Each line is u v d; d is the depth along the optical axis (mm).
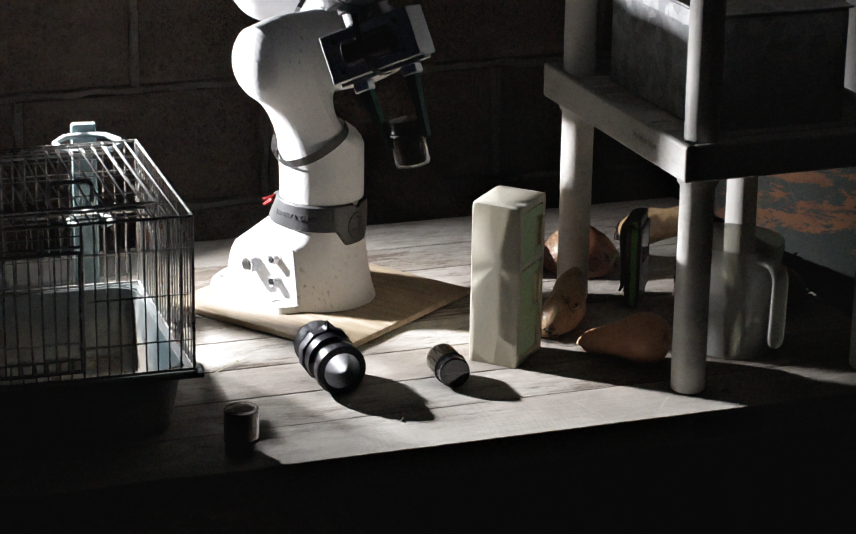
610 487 4619
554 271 3485
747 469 3848
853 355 3164
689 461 3063
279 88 3179
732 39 3011
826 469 3781
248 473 2841
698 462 3068
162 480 2809
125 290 3155
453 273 3490
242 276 3372
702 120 2964
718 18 2928
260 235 3336
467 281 3459
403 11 2877
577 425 2978
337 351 3035
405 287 3403
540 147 4364
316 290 3298
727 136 3033
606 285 3454
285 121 3232
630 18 3195
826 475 3784
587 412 3017
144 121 4104
